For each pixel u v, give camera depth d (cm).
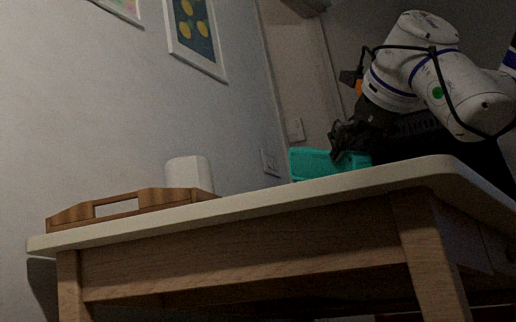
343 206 91.1
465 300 80.3
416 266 82.1
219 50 218.8
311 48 340.3
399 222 84.9
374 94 124.4
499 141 271.3
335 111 321.4
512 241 122.9
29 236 125.4
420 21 118.2
